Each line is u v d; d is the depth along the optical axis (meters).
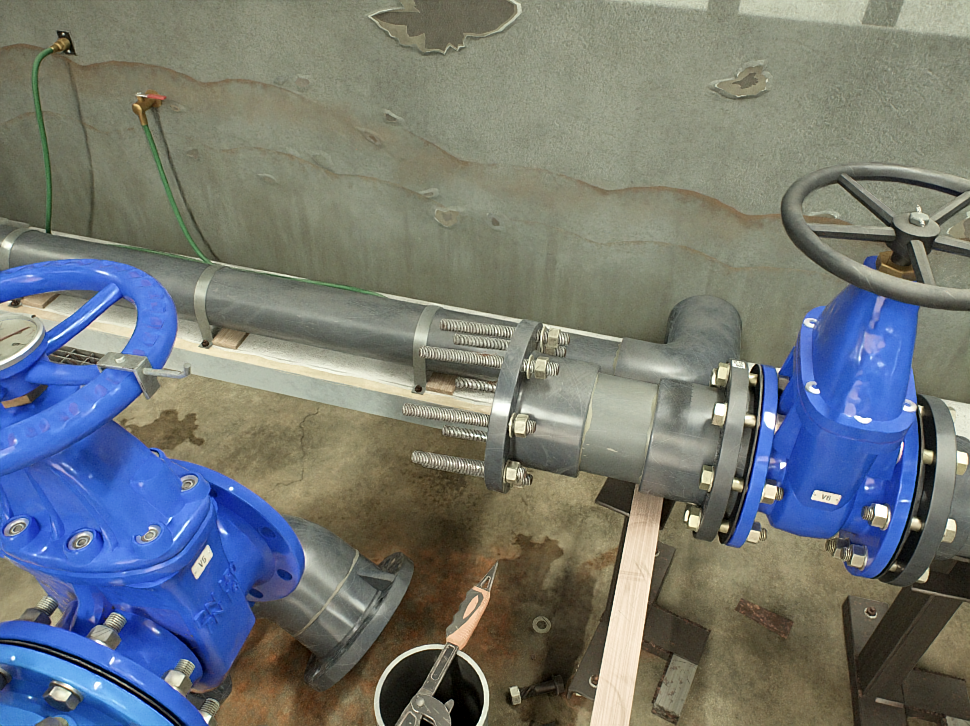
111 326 2.153
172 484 0.827
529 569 1.705
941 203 1.683
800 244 0.887
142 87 2.063
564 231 1.986
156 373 0.681
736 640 1.588
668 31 1.615
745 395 1.113
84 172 2.311
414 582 1.675
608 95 1.734
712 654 1.564
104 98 2.120
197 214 2.292
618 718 1.010
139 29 1.955
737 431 1.089
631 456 1.180
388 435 1.996
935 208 1.693
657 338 2.117
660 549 1.700
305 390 2.067
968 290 0.808
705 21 1.583
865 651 1.481
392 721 1.218
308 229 2.213
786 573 1.709
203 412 2.045
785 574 1.707
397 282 2.246
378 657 1.547
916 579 1.089
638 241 1.945
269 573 1.084
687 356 1.806
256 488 1.859
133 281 0.793
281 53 1.889
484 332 1.276
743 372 1.150
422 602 1.640
